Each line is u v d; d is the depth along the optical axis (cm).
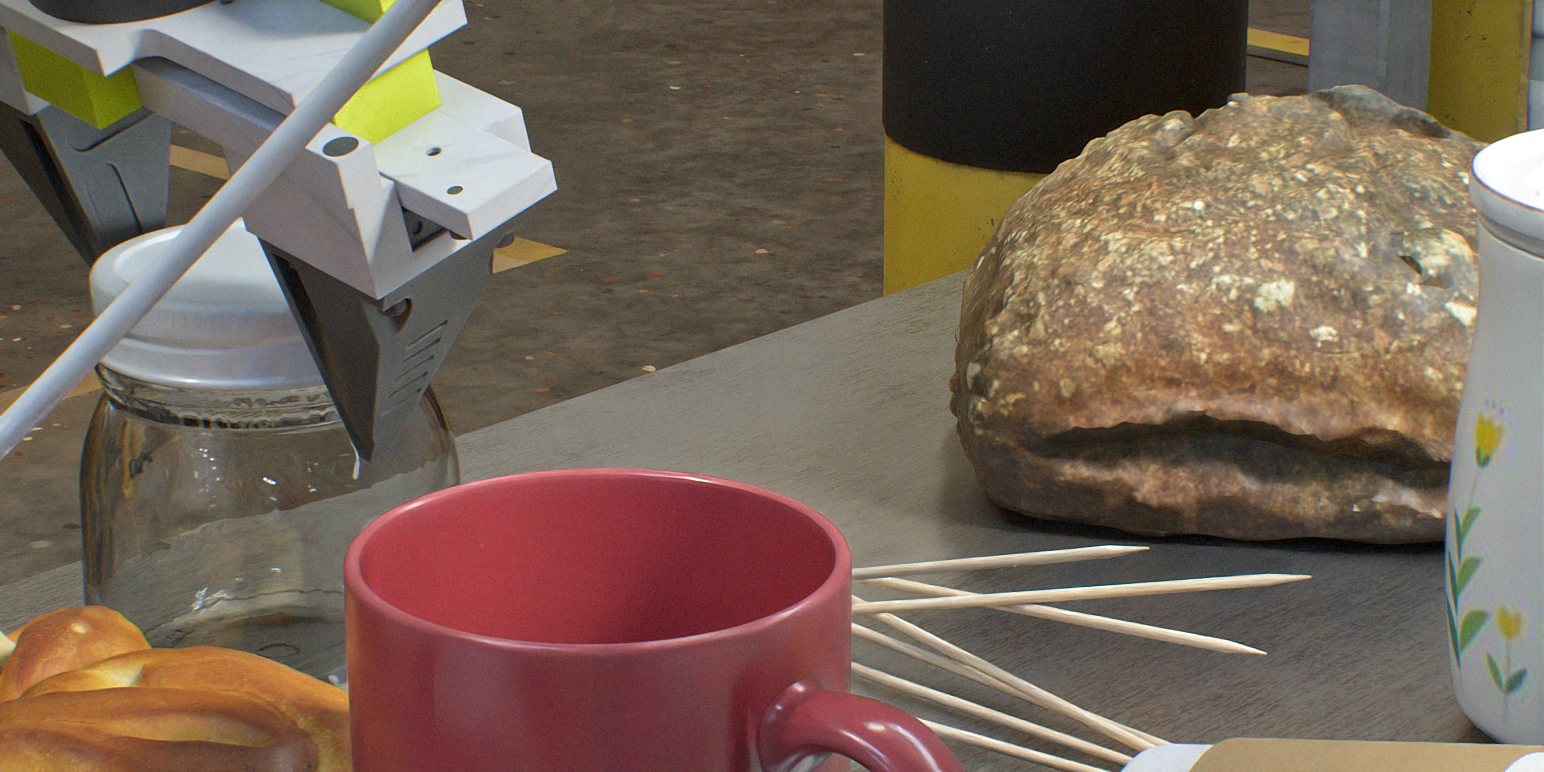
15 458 330.4
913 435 93.1
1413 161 86.6
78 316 371.9
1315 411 83.6
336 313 69.1
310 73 65.4
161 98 68.9
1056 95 135.5
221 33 67.2
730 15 505.5
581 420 94.2
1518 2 115.6
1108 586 74.8
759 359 99.0
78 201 76.1
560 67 475.9
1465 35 117.2
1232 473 84.7
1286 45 489.4
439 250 67.2
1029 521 87.2
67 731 62.8
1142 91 136.0
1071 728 75.6
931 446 92.3
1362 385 83.4
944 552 85.2
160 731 63.4
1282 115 87.8
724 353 99.5
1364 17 114.2
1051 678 78.1
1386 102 90.7
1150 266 84.7
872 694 77.3
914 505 88.2
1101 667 78.7
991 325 85.7
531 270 387.6
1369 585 83.2
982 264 90.8
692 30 496.5
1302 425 83.6
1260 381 83.7
